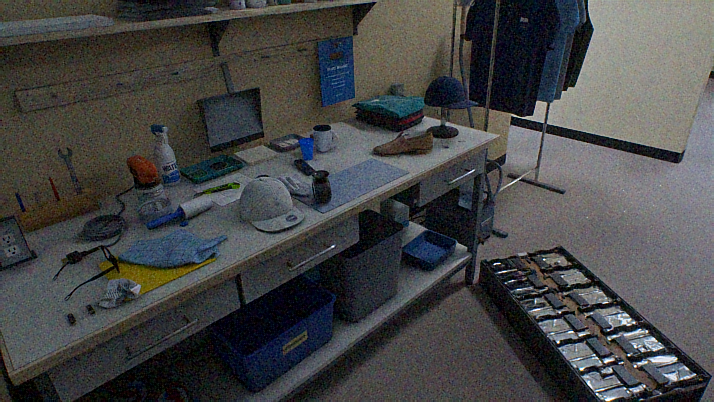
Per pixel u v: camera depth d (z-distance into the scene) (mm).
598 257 2771
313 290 1965
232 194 1704
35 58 1468
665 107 3856
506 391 1944
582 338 2001
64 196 1593
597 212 3248
